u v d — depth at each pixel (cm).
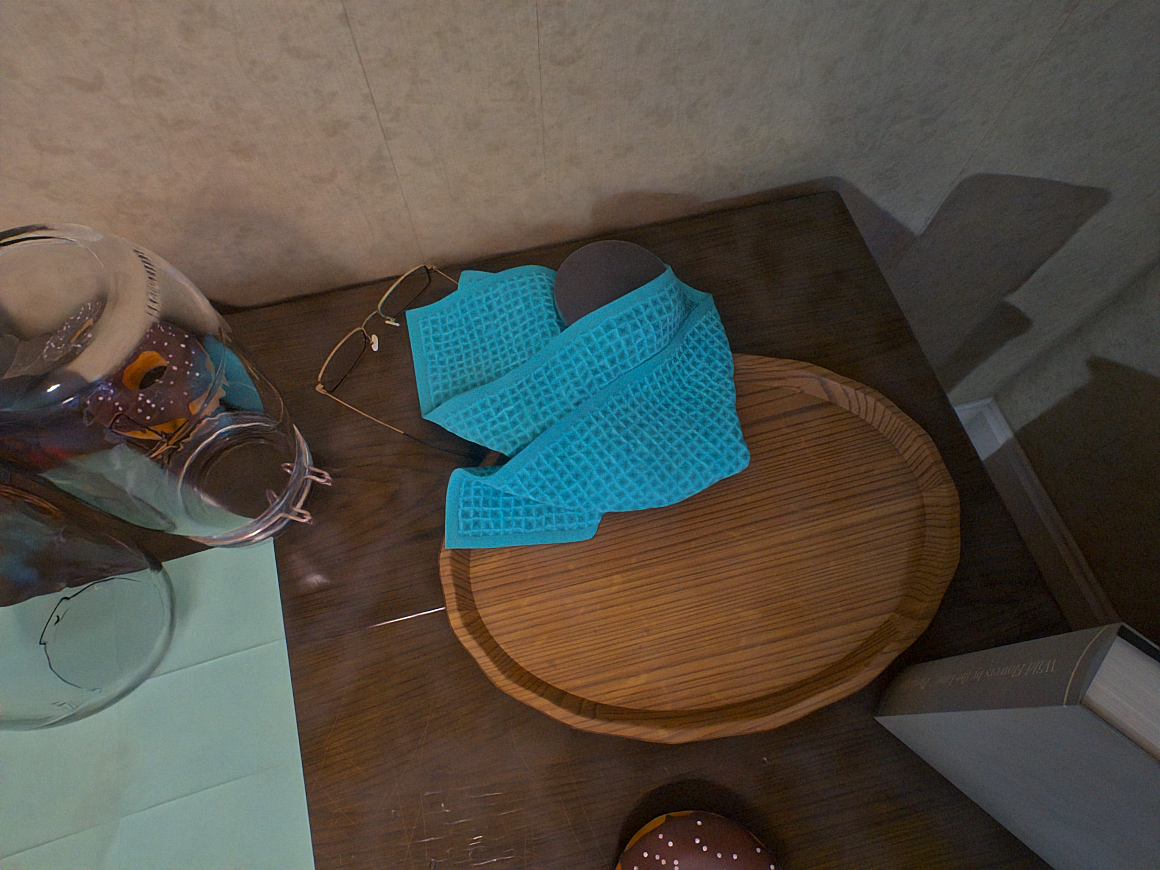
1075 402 121.6
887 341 54.6
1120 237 90.7
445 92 45.6
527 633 45.1
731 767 42.2
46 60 37.7
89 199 46.0
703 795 41.6
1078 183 76.1
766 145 58.0
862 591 46.3
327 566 47.0
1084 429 121.1
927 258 82.4
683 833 37.4
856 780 42.0
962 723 34.4
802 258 57.8
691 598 46.1
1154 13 56.2
